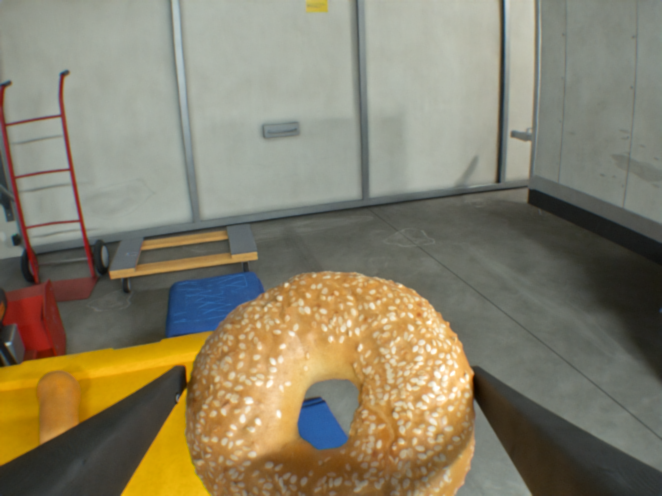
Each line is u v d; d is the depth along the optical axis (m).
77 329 2.060
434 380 0.130
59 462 0.075
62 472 0.072
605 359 1.699
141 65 2.813
